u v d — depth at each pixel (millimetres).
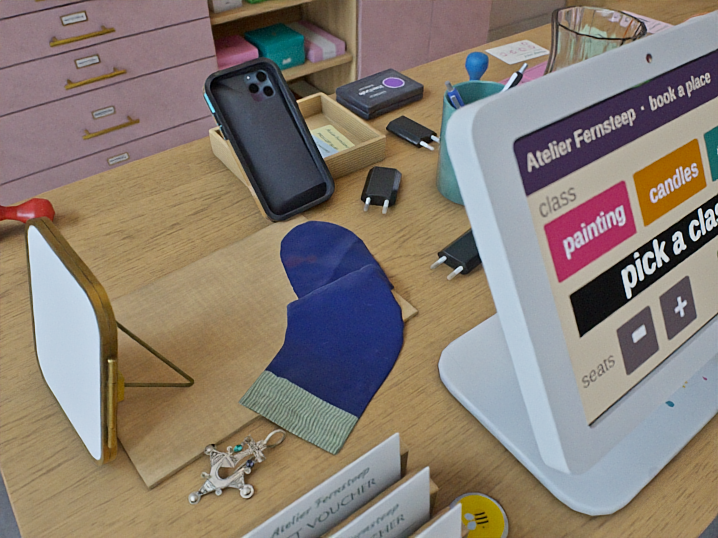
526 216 257
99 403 334
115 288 491
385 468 318
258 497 361
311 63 2076
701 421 391
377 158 629
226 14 1750
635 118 297
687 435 383
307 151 573
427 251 530
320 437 389
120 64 1604
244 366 429
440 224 558
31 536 340
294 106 561
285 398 407
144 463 371
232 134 542
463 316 473
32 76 1482
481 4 2337
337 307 457
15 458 376
